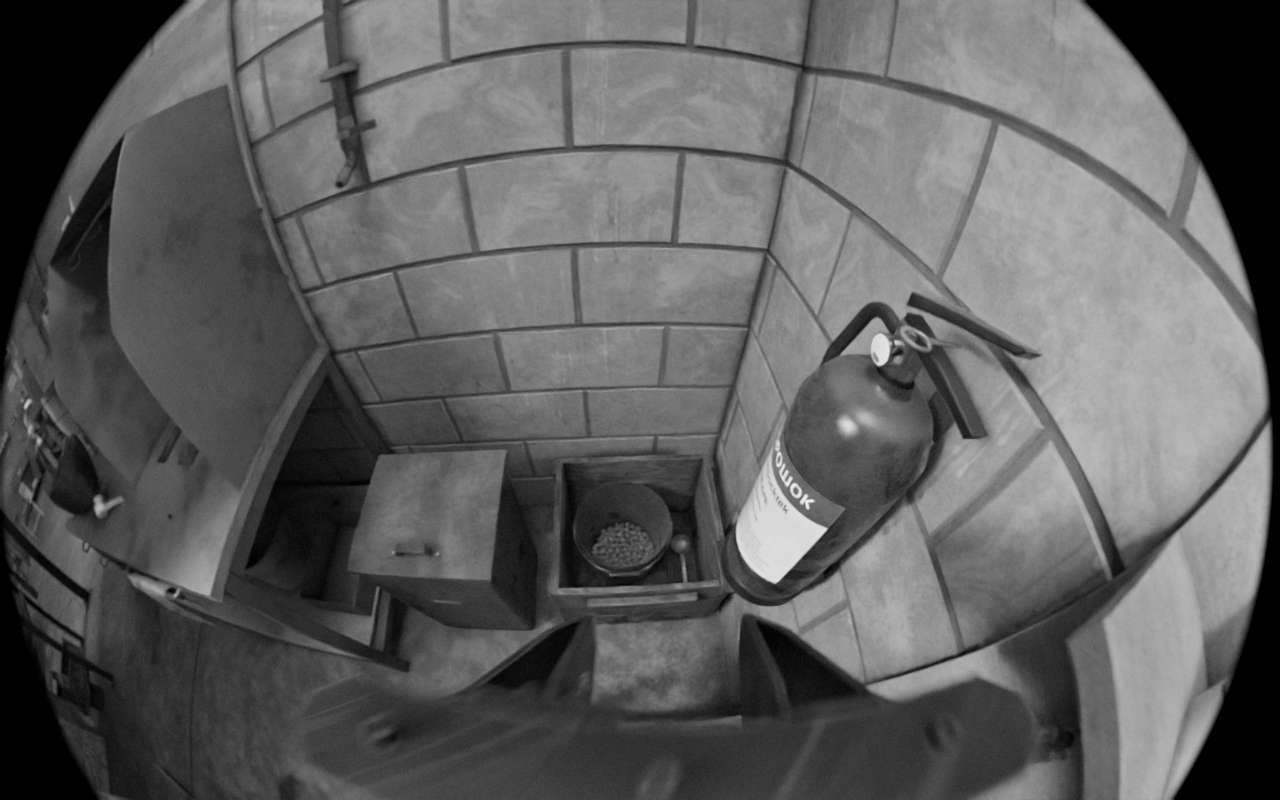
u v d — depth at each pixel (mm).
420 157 517
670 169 599
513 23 347
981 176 207
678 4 339
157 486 491
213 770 588
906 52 209
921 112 241
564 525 1166
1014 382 233
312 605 999
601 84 462
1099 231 104
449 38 347
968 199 235
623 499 1312
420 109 442
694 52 418
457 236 665
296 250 589
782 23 351
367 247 637
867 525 355
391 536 800
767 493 417
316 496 1252
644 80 459
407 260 684
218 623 1018
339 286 693
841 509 333
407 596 893
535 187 609
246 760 699
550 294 803
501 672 87
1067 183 115
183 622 953
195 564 410
